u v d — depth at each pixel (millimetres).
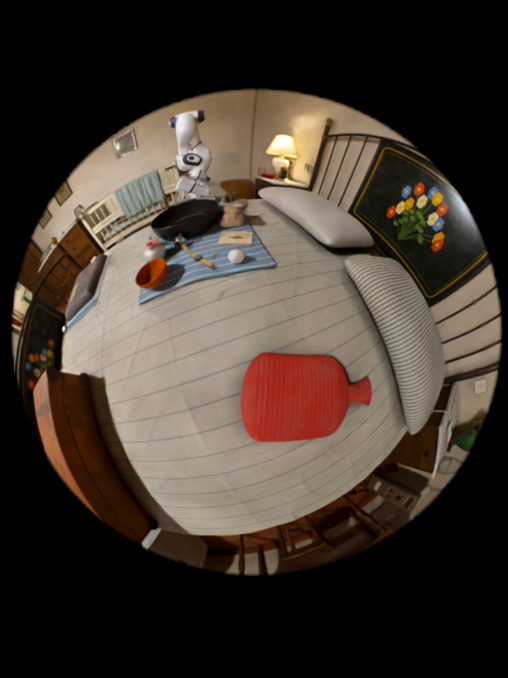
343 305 384
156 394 261
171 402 259
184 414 254
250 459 225
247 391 243
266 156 756
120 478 121
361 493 446
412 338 230
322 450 237
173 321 329
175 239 383
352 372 312
